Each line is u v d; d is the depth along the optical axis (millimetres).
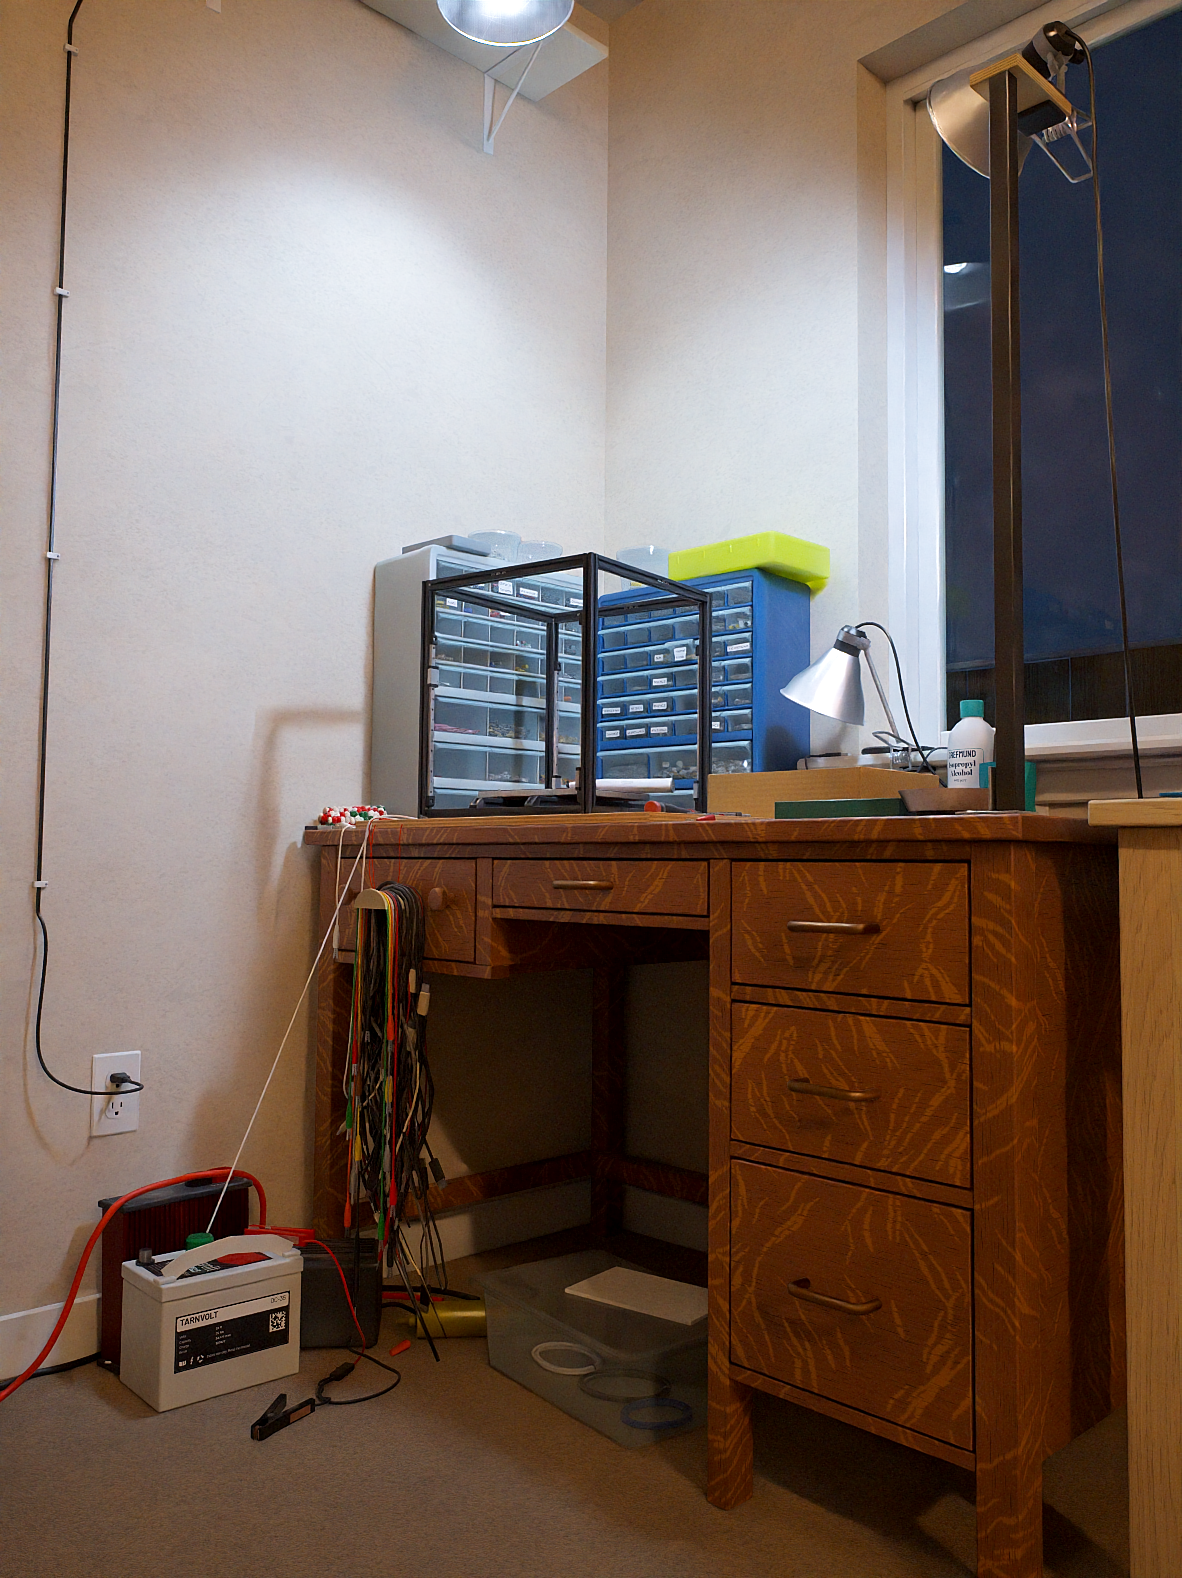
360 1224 1980
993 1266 1152
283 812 2016
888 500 2180
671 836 1436
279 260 2048
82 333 1816
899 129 2202
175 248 1922
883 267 2201
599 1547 1283
